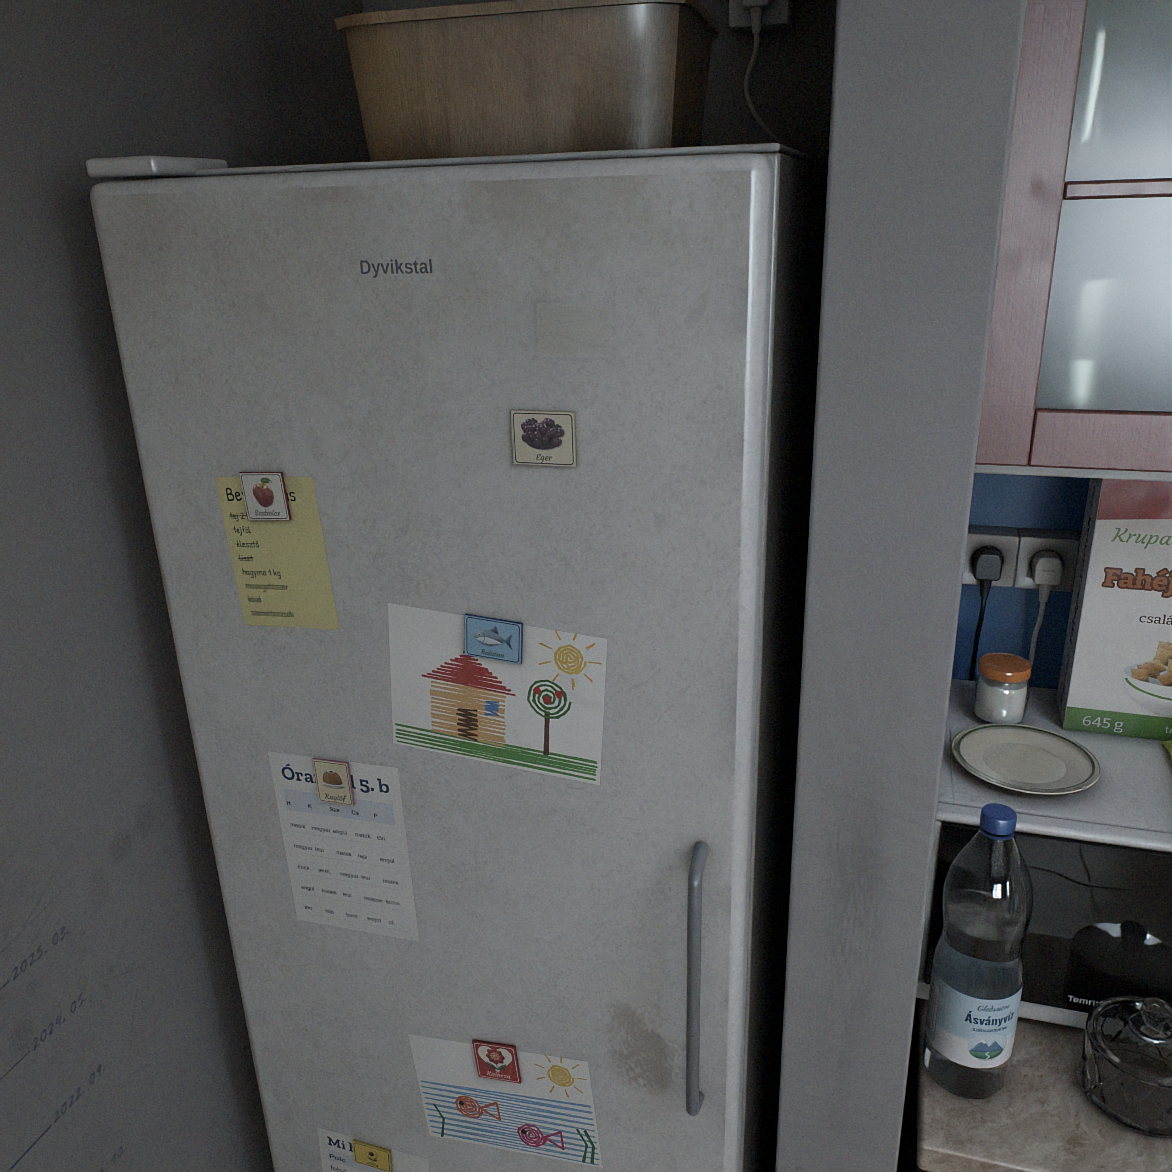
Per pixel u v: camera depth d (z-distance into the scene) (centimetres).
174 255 86.5
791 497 103.7
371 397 85.7
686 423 78.3
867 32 67.9
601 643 87.3
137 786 108.5
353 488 89.3
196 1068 122.2
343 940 109.6
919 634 81.3
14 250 88.3
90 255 96.5
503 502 85.4
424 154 96.4
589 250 75.9
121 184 86.1
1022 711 126.3
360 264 81.7
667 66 89.3
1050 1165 99.3
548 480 83.5
